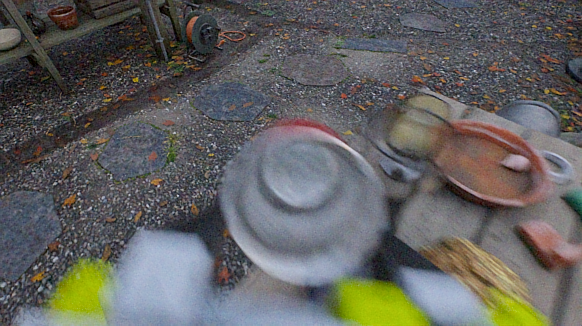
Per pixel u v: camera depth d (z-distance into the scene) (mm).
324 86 2021
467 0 2993
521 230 386
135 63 2205
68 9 1904
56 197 1421
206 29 2125
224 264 1205
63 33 1859
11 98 1917
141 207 1387
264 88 2006
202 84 2031
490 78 2093
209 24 2131
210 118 1793
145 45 2369
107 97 1933
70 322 89
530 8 2880
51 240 1267
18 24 1591
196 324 89
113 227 1316
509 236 395
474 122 500
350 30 2559
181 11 2797
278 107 1874
